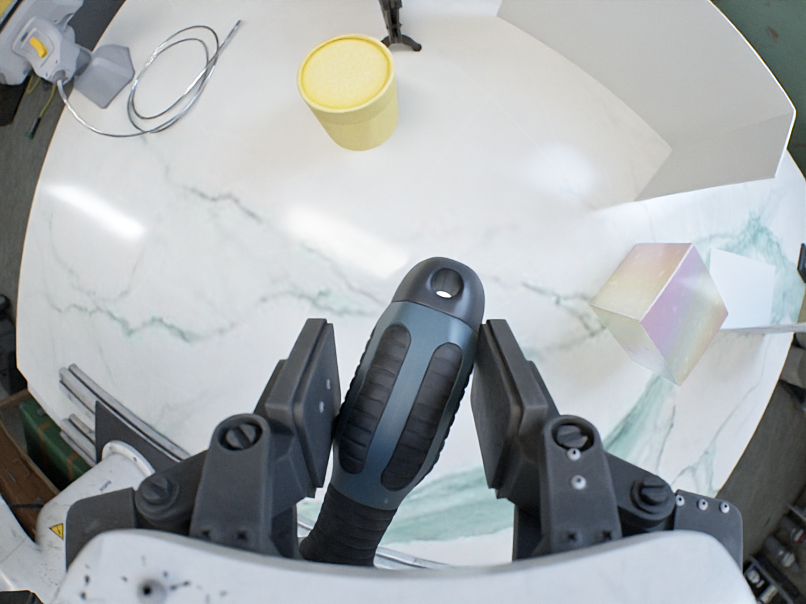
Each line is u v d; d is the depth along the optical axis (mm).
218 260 367
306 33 324
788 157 307
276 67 332
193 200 357
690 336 262
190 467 56
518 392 68
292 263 365
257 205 357
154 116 335
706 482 401
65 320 386
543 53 320
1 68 124
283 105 339
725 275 348
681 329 261
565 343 370
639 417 382
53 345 395
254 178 352
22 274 379
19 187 1041
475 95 333
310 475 75
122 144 346
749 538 1291
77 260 371
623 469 55
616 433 386
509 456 70
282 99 338
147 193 356
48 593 112
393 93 259
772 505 1243
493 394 81
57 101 970
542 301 364
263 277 368
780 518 1283
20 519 554
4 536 105
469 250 359
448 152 344
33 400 943
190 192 356
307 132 344
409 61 329
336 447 91
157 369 389
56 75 190
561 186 345
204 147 347
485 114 336
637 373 373
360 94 240
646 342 280
